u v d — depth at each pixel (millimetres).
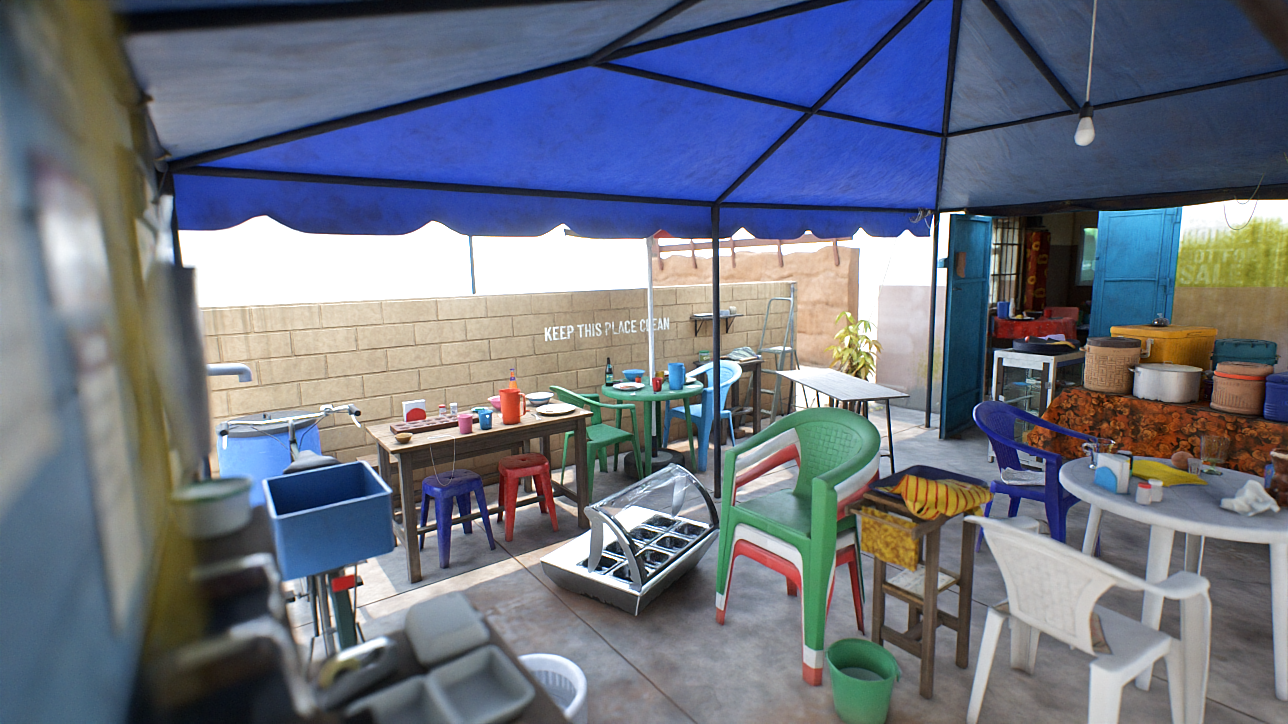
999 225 7436
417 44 1488
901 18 2739
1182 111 3191
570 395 4086
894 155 4010
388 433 3259
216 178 2337
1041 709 2125
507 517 3550
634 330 5174
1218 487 2298
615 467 4754
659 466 4484
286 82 1541
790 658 2432
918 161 4267
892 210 5054
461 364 4289
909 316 6479
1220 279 4460
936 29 2882
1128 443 3809
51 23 627
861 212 4876
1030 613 1899
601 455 4734
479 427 3341
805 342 9610
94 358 629
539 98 2490
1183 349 3948
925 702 2171
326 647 2314
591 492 4125
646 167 3174
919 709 2138
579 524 3720
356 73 1583
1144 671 2206
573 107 2595
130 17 988
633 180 3289
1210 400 3674
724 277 10928
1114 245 4953
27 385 403
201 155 2211
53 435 446
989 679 2283
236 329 3466
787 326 5794
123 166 185
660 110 2772
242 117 1761
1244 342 3650
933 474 2416
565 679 2173
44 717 369
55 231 528
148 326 190
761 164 3596
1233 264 4396
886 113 3454
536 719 1063
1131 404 3777
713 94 2811
